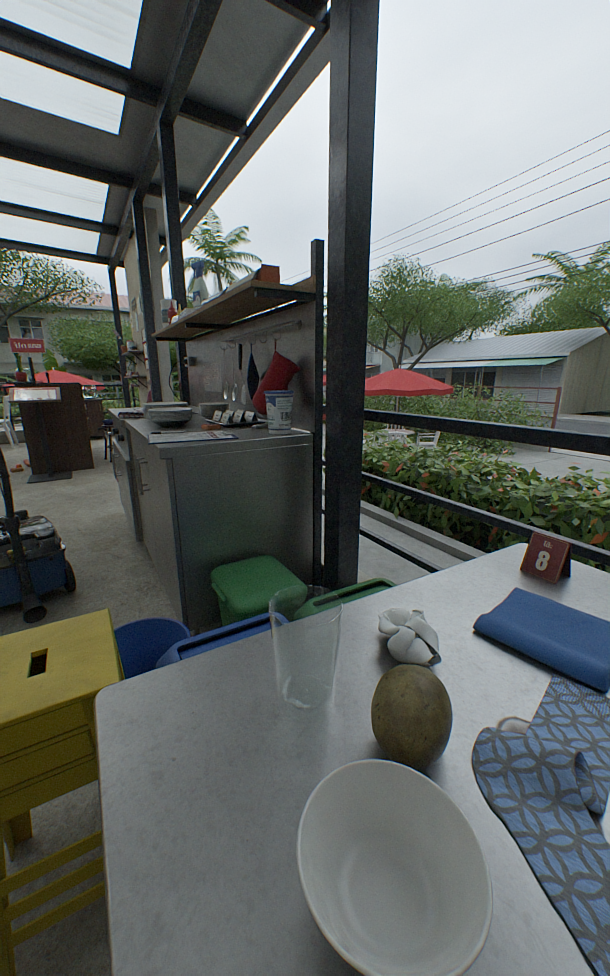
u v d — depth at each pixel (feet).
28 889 2.780
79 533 9.126
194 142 10.875
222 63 8.154
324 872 0.817
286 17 7.081
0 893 2.086
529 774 1.062
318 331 4.792
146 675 1.478
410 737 1.031
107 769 1.125
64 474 14.490
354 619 1.807
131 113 9.791
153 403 6.933
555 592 2.017
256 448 4.777
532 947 0.769
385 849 0.901
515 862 0.903
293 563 5.469
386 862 0.879
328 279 4.186
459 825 0.836
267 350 5.976
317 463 5.244
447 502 3.926
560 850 0.917
